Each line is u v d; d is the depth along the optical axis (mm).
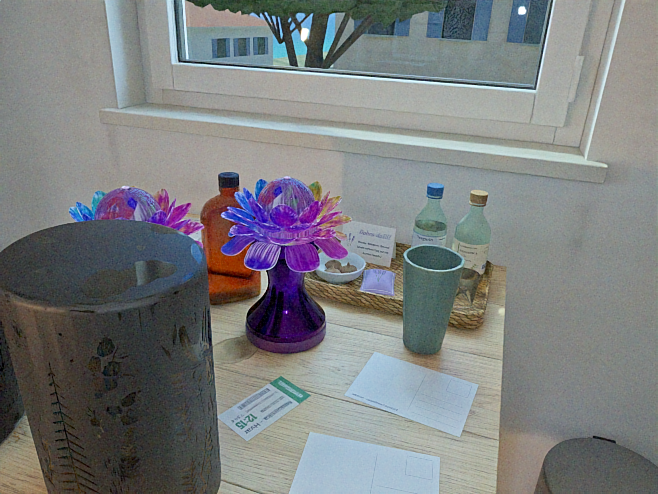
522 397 1134
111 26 1118
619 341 1015
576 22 899
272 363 706
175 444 428
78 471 418
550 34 919
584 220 948
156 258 420
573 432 1127
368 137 1004
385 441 585
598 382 1063
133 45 1193
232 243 696
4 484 512
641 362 1017
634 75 836
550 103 962
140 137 1192
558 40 918
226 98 1194
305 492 518
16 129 1304
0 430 552
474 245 878
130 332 367
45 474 454
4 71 1245
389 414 624
